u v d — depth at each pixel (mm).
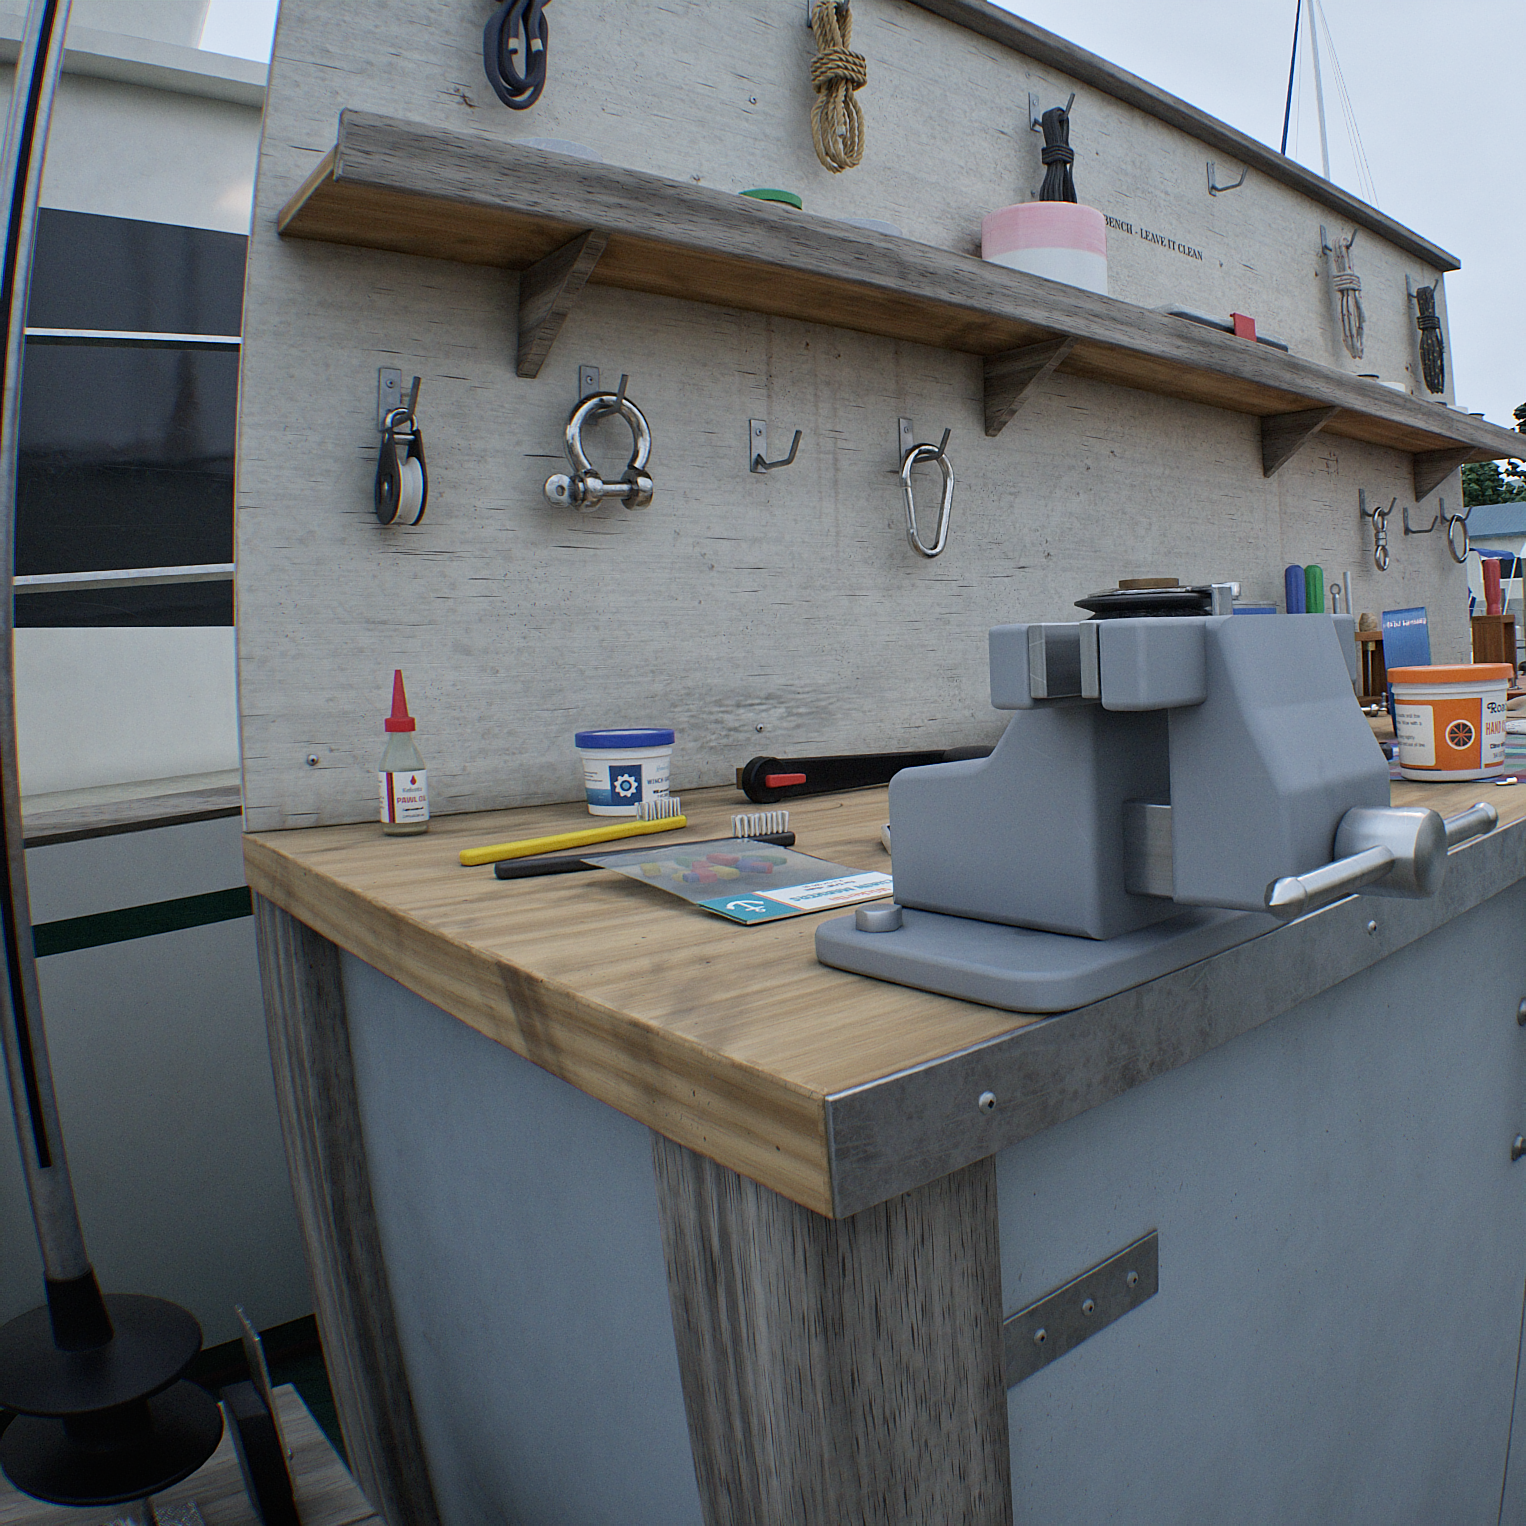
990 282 1151
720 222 923
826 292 1090
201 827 1500
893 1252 367
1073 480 1479
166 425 1967
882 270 1049
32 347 1767
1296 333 1919
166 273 1964
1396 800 822
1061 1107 381
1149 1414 487
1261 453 1811
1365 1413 649
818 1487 339
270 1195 1774
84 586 1444
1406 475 2201
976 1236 395
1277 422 1794
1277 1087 572
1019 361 1334
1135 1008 412
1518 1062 834
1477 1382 793
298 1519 485
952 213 1348
